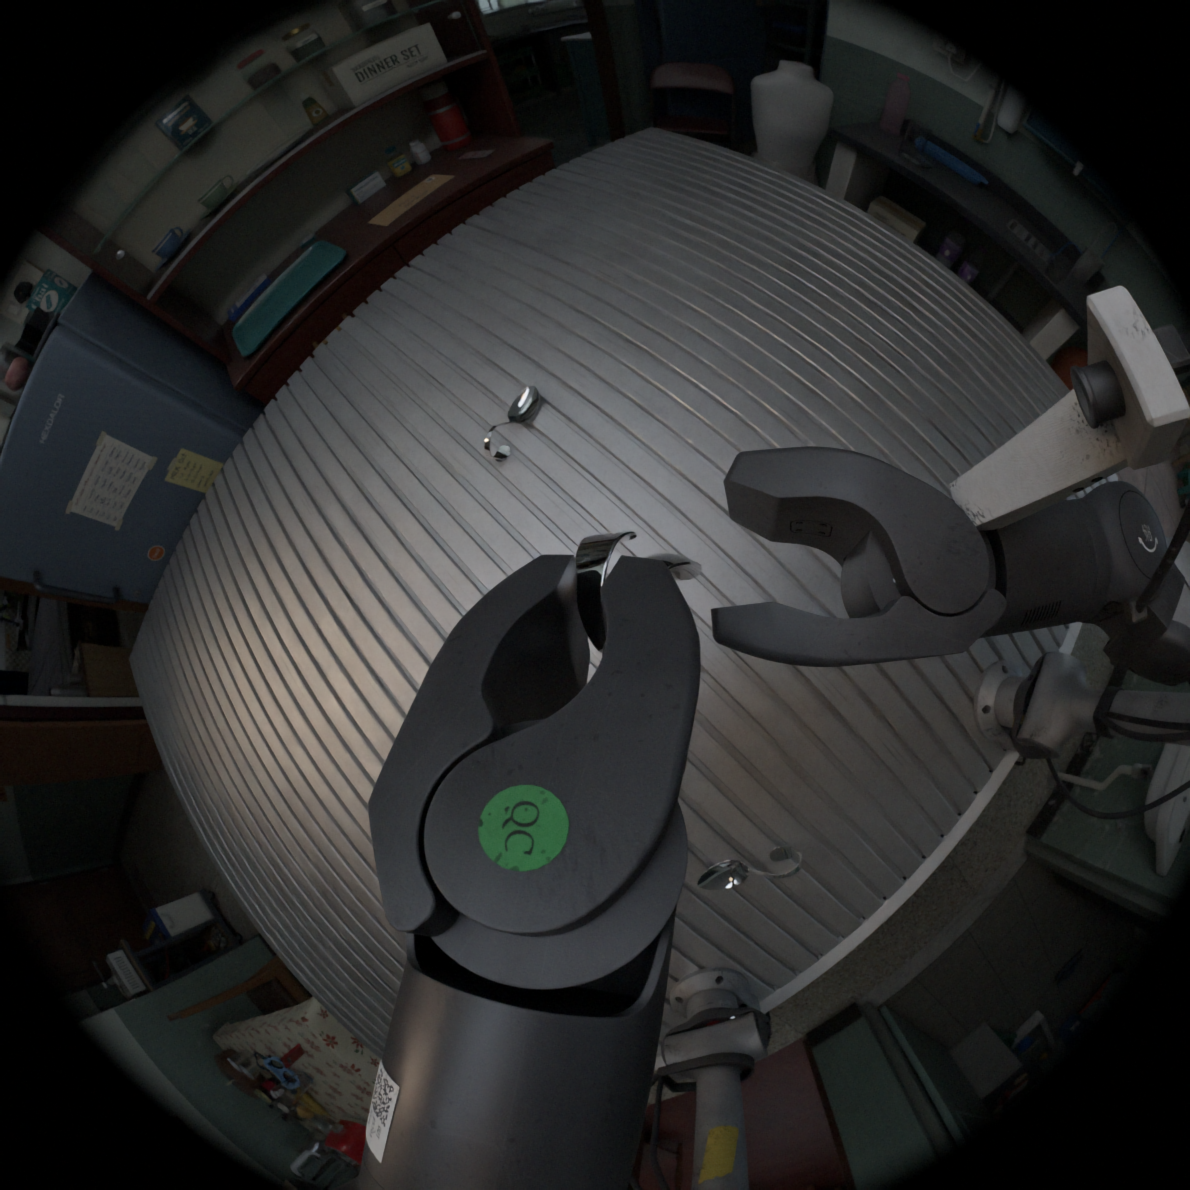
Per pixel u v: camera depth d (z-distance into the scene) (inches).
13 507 9.38
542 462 19.88
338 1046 21.41
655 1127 6.35
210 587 23.58
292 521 22.23
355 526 21.26
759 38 28.24
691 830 16.56
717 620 6.57
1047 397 15.39
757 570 17.64
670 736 3.33
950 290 17.47
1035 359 15.87
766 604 6.14
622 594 4.91
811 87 19.57
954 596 4.80
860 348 18.10
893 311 18.02
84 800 46.45
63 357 8.42
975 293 17.08
